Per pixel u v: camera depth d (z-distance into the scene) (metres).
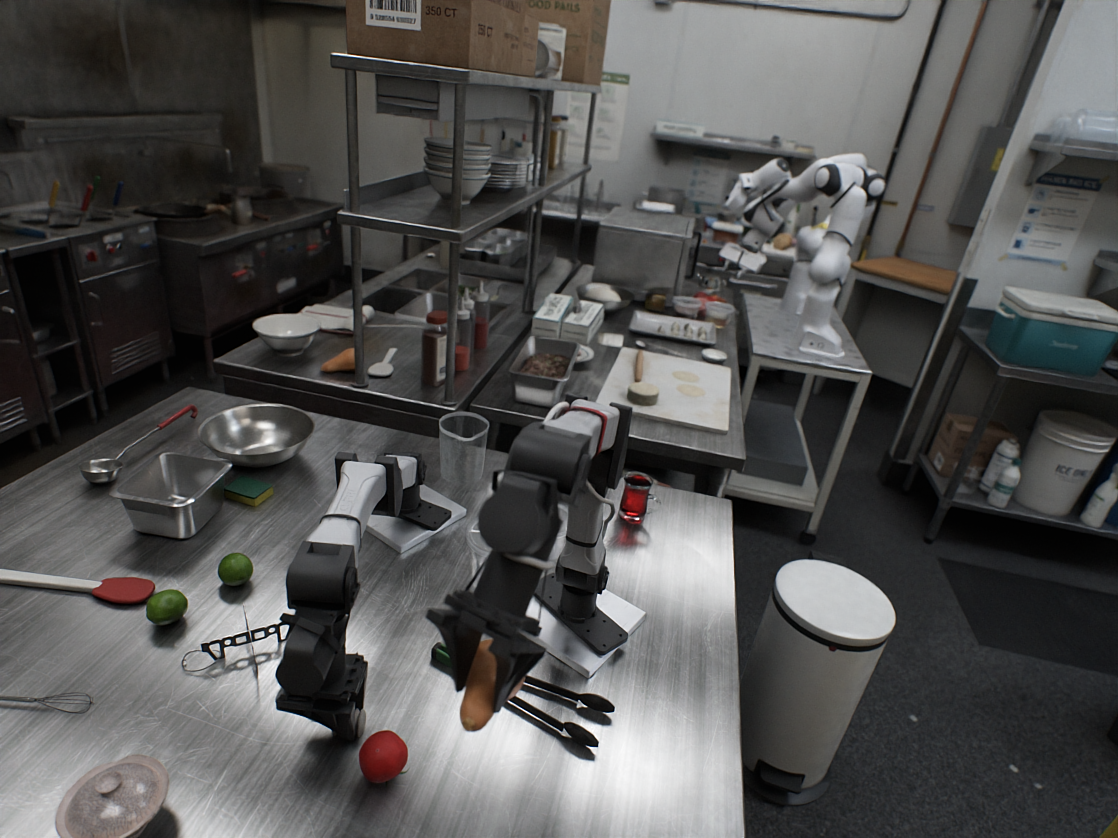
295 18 4.905
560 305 2.452
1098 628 2.682
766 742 1.859
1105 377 2.670
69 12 3.506
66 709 0.935
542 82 2.030
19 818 0.802
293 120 5.237
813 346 2.716
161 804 0.782
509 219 5.197
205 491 1.257
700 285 3.141
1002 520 3.366
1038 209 2.867
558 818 0.873
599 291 2.666
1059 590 2.882
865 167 2.902
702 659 1.148
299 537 1.320
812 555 1.931
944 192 4.468
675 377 2.137
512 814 0.871
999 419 3.286
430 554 1.317
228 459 1.448
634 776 0.938
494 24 1.564
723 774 0.956
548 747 0.964
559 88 2.262
